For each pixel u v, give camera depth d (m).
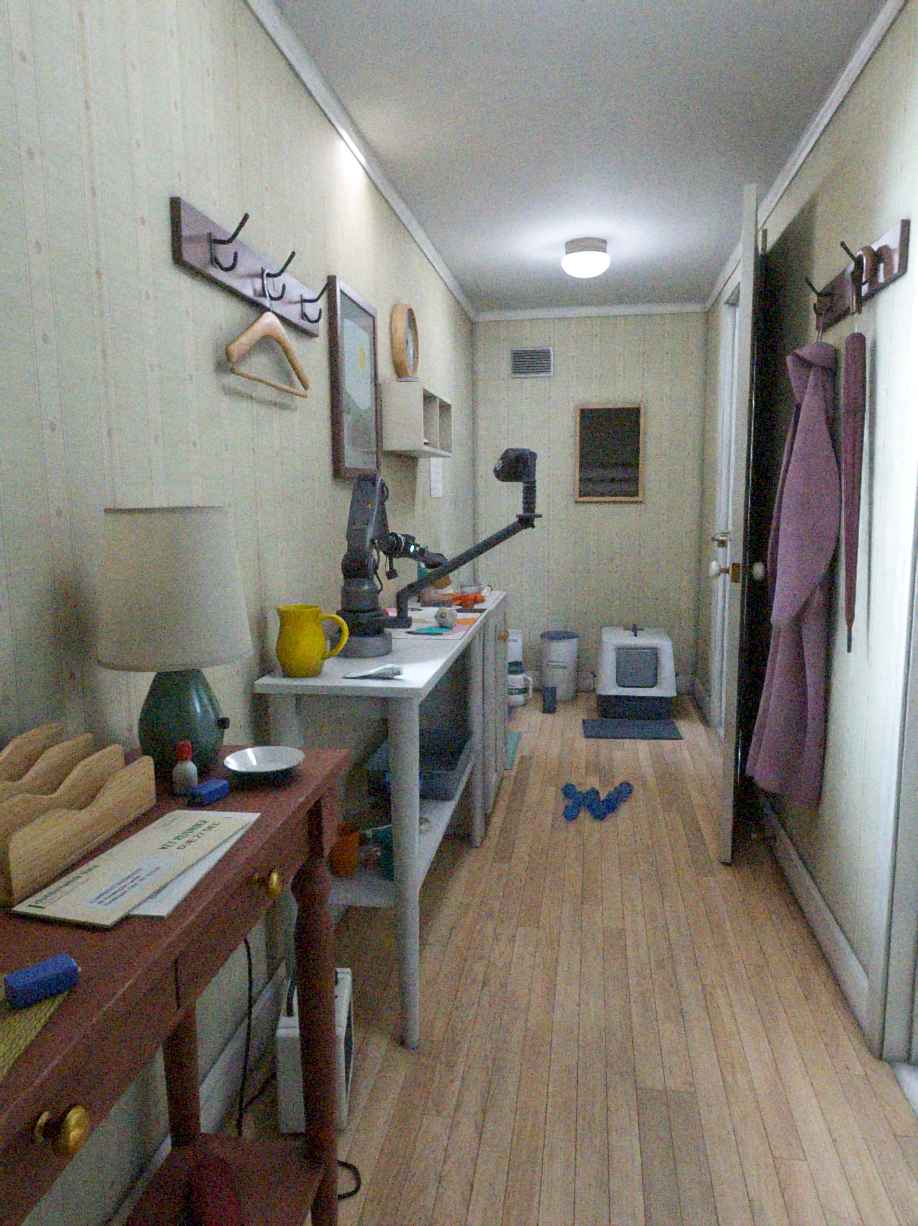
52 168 1.062
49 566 1.066
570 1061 1.724
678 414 4.603
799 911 2.327
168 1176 1.234
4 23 0.973
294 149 1.911
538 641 4.910
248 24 1.651
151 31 1.293
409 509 3.160
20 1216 0.581
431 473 3.565
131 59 1.239
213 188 1.509
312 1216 1.279
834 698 2.088
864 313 1.894
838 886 2.035
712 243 3.437
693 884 2.493
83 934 0.716
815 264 2.321
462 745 2.672
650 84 2.087
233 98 1.587
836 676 2.073
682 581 4.730
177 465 1.391
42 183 1.043
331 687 1.645
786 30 1.848
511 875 2.563
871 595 1.822
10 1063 0.550
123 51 1.218
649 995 1.947
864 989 1.802
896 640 1.627
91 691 1.159
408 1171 1.449
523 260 3.660
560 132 2.360
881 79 1.800
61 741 1.014
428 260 3.459
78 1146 0.591
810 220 2.381
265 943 1.799
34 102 1.027
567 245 3.398
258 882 0.968
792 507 2.079
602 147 2.466
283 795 1.042
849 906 1.947
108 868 0.828
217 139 1.523
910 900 1.660
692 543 4.691
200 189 1.460
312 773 1.123
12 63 0.987
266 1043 1.775
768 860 2.650
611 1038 1.795
